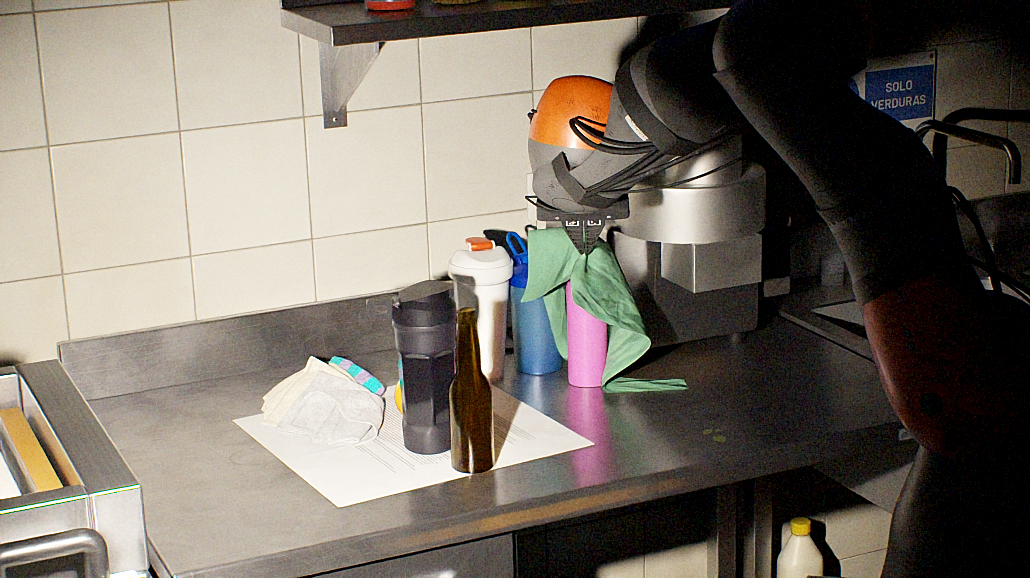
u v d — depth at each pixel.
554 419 2.628
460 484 2.403
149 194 2.766
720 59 1.931
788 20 1.892
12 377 1.984
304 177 2.866
